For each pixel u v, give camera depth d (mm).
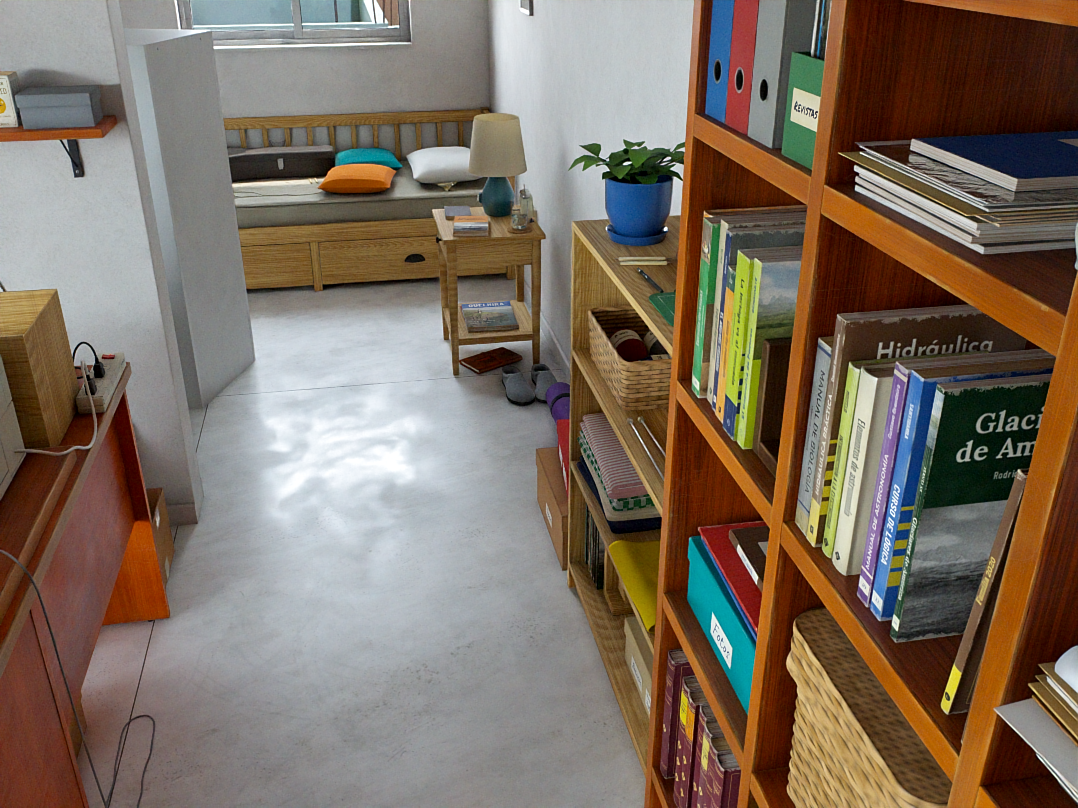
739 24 1220
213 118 3741
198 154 3654
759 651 1285
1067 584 742
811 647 1169
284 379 4069
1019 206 788
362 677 2481
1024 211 785
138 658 2546
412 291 5012
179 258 3579
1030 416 893
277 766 2223
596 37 3191
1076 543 725
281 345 4389
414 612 2712
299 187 5094
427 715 2363
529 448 3541
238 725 2335
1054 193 804
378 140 5626
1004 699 783
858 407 1014
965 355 948
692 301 1483
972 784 831
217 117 3769
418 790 2161
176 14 5167
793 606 1239
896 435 946
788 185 1087
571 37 3535
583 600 2616
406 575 2863
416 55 5470
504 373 3984
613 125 3075
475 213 4166
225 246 3909
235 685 2456
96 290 2756
